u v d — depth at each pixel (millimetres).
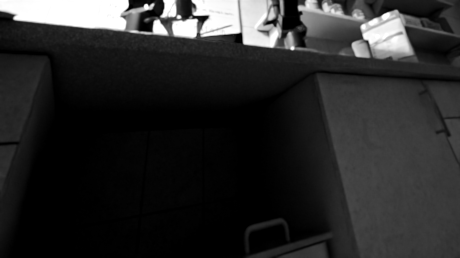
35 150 558
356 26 1713
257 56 682
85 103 720
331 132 716
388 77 960
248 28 1522
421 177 784
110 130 948
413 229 679
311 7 1587
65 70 564
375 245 610
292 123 855
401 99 930
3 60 465
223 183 1046
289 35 835
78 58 535
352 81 859
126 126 941
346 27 1701
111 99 727
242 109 1007
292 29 854
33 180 606
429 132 908
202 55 611
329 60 802
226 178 1061
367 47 1014
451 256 691
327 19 1581
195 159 1044
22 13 1023
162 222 897
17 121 433
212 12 1441
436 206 754
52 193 811
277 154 894
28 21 480
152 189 931
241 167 1085
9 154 409
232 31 1438
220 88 795
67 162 863
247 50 677
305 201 746
